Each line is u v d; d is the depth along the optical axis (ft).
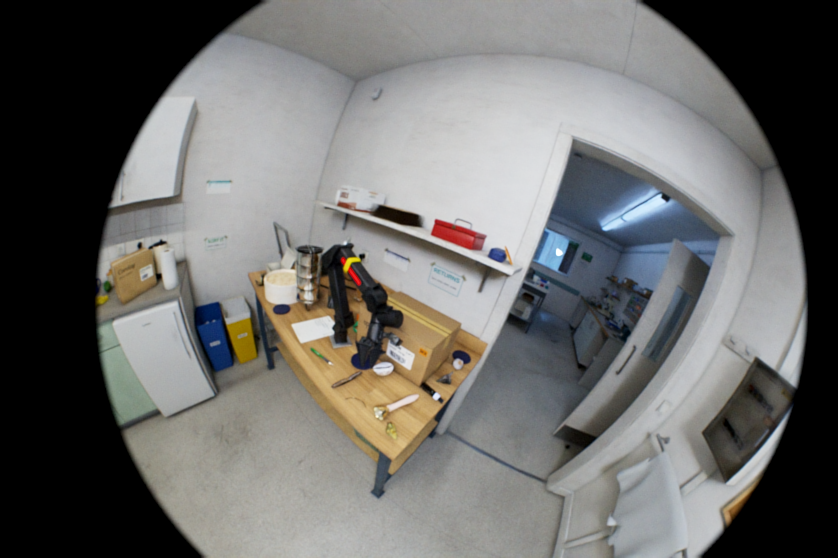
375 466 3.381
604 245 14.991
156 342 1.057
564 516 2.730
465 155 2.995
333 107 3.720
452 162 3.129
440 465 3.893
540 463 4.394
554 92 1.977
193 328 2.213
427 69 2.718
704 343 1.667
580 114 1.943
